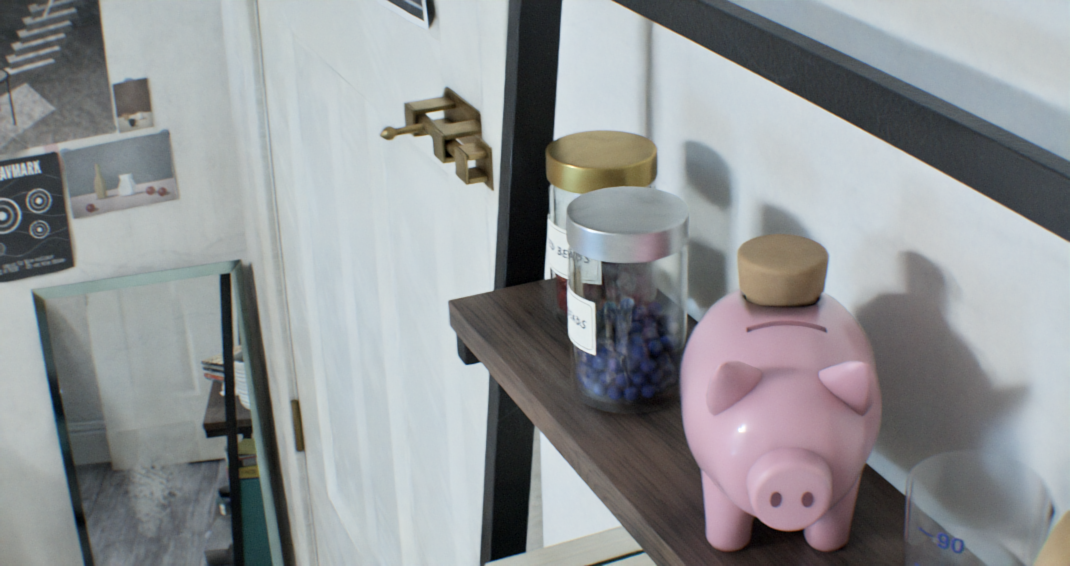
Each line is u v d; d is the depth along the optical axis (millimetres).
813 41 542
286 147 1743
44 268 1985
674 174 812
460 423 1320
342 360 1690
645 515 610
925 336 618
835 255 674
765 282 570
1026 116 529
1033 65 520
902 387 641
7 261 1961
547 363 733
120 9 1905
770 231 726
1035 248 539
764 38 558
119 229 2016
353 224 1511
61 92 1911
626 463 647
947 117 463
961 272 586
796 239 591
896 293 633
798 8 662
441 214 1247
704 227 791
